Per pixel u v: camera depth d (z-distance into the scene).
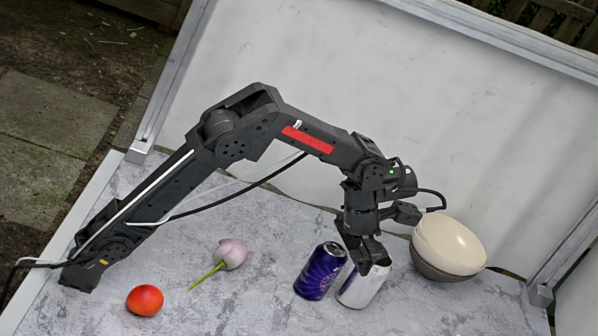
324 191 1.896
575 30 4.636
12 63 3.498
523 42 1.615
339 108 1.781
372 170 1.443
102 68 3.727
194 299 1.518
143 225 1.382
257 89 1.329
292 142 1.364
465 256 1.842
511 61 1.699
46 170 2.992
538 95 1.724
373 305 1.690
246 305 1.554
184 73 1.715
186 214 1.491
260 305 1.568
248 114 1.301
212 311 1.509
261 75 1.771
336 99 1.773
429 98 1.747
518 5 4.576
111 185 1.705
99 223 1.400
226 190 1.836
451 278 1.760
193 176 1.344
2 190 2.820
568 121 1.754
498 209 1.889
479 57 1.691
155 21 4.190
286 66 1.740
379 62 1.725
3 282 2.493
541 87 1.713
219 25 1.724
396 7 1.602
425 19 1.670
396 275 1.803
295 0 1.678
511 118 1.757
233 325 1.499
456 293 1.828
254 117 1.291
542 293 1.884
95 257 1.378
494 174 1.842
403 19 1.674
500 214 1.889
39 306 1.373
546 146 1.792
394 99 1.766
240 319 1.518
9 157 2.976
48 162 3.033
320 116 1.802
